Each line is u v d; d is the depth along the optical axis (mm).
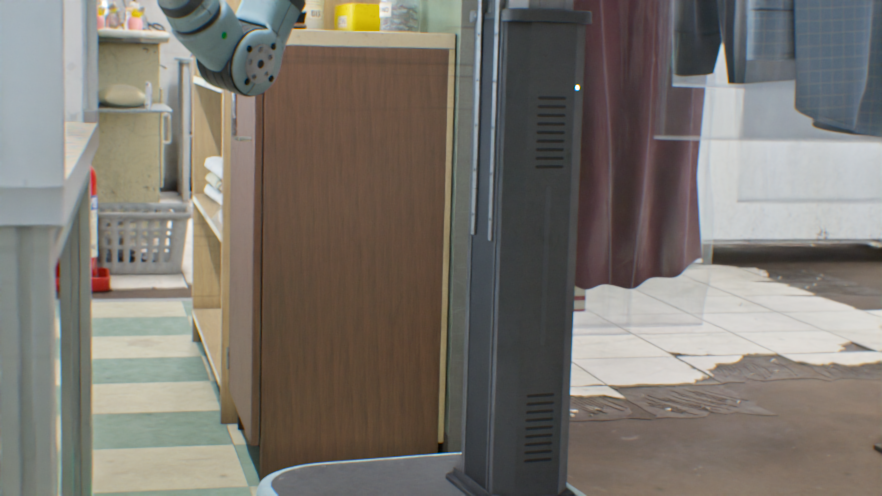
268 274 2752
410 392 2852
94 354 3985
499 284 1855
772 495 2856
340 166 2754
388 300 2814
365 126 2753
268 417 2794
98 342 4147
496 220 1854
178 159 8252
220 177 3745
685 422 3430
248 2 1941
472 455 1956
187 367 3854
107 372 3771
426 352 2848
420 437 2871
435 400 2867
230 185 3161
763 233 5987
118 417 3319
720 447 3200
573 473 2970
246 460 3000
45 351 1103
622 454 3123
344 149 2750
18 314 1096
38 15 1045
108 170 6183
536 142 1819
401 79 2756
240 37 1889
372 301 2807
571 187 1847
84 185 1734
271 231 2742
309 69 2713
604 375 3890
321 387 2809
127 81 6147
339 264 2781
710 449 3182
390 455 2862
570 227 1856
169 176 8430
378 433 2849
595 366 4001
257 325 2764
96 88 1928
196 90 4083
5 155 1059
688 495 2841
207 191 4009
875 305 5146
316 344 2794
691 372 3956
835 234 6064
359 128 2751
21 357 1109
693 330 4571
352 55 2728
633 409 3553
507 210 1838
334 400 2819
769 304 5098
